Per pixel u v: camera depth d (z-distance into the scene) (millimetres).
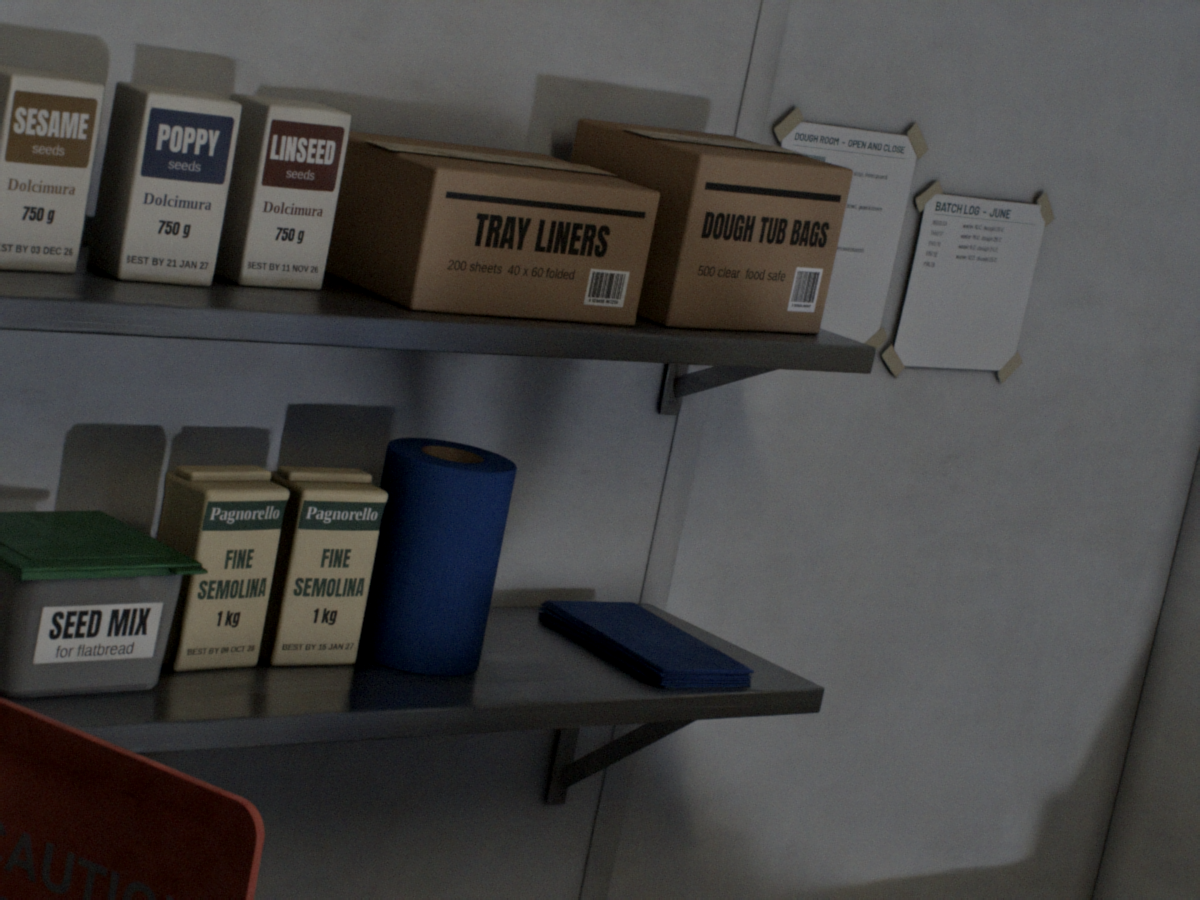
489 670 2753
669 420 3087
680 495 3124
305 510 2596
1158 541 3701
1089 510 3593
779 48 3038
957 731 3545
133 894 1772
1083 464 3560
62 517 2524
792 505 3246
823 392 3228
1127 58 3405
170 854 1755
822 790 3413
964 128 3258
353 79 2705
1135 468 3629
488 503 2677
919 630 3446
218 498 2523
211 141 2420
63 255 2380
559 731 3109
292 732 2500
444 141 2793
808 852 3427
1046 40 3306
